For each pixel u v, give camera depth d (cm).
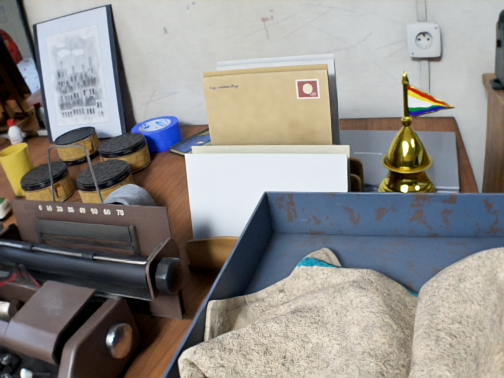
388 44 94.1
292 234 47.4
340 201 44.0
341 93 102.9
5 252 53.1
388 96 99.8
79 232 53.3
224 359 26.6
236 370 26.2
